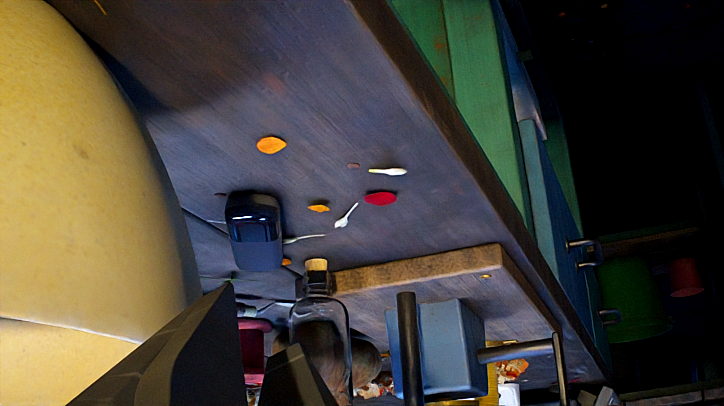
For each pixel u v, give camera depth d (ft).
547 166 2.782
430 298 1.801
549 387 3.927
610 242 7.778
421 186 1.324
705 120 5.557
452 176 1.290
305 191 1.318
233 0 0.813
